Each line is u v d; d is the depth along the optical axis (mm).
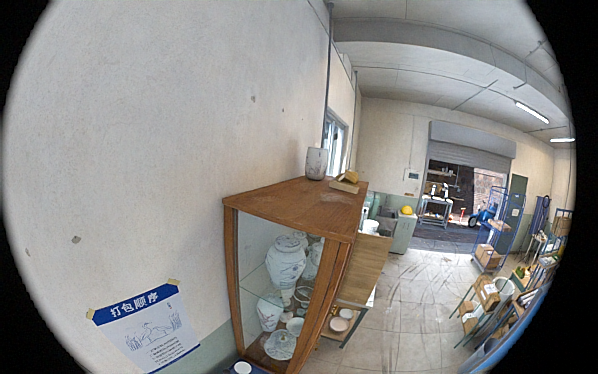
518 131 1577
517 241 1456
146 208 306
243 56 492
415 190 3103
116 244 233
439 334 880
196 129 406
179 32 289
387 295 1878
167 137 338
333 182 785
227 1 366
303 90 911
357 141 3494
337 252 364
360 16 1102
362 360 912
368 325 1400
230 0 373
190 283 415
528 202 1353
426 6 675
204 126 426
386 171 3382
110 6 116
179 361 298
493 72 690
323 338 1284
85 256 157
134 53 218
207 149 448
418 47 1000
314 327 399
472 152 2367
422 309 1423
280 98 726
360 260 1049
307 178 958
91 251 174
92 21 99
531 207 1249
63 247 111
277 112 723
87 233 173
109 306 170
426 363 559
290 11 662
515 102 933
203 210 458
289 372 470
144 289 276
